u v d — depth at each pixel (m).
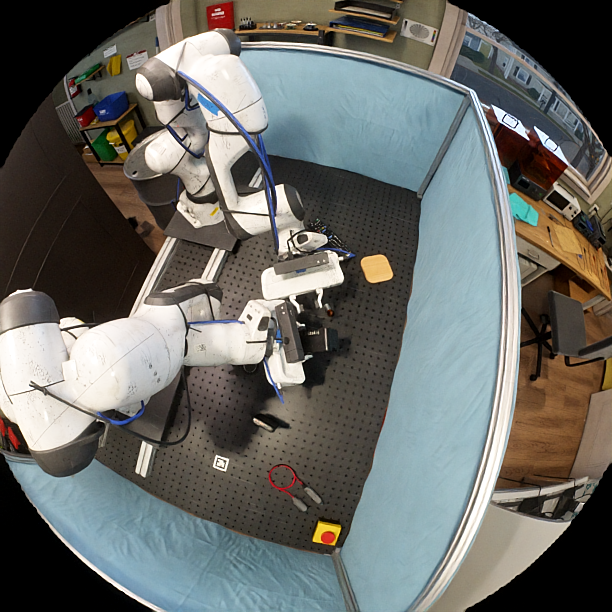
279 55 0.649
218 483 0.710
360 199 1.054
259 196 0.581
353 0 0.710
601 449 1.030
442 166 0.845
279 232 0.664
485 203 0.494
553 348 1.282
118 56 1.079
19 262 0.660
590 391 1.611
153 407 0.730
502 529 0.539
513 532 0.478
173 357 0.341
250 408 0.792
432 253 0.797
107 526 0.378
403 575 0.303
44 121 0.463
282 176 1.079
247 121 0.393
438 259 0.738
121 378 0.236
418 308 0.807
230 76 0.321
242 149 0.444
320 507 0.700
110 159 2.072
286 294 0.664
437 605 0.481
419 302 0.806
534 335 1.773
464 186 0.623
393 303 0.917
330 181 1.082
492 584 0.335
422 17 0.694
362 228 1.008
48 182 0.694
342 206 1.038
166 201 1.389
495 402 0.294
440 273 0.687
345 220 1.016
